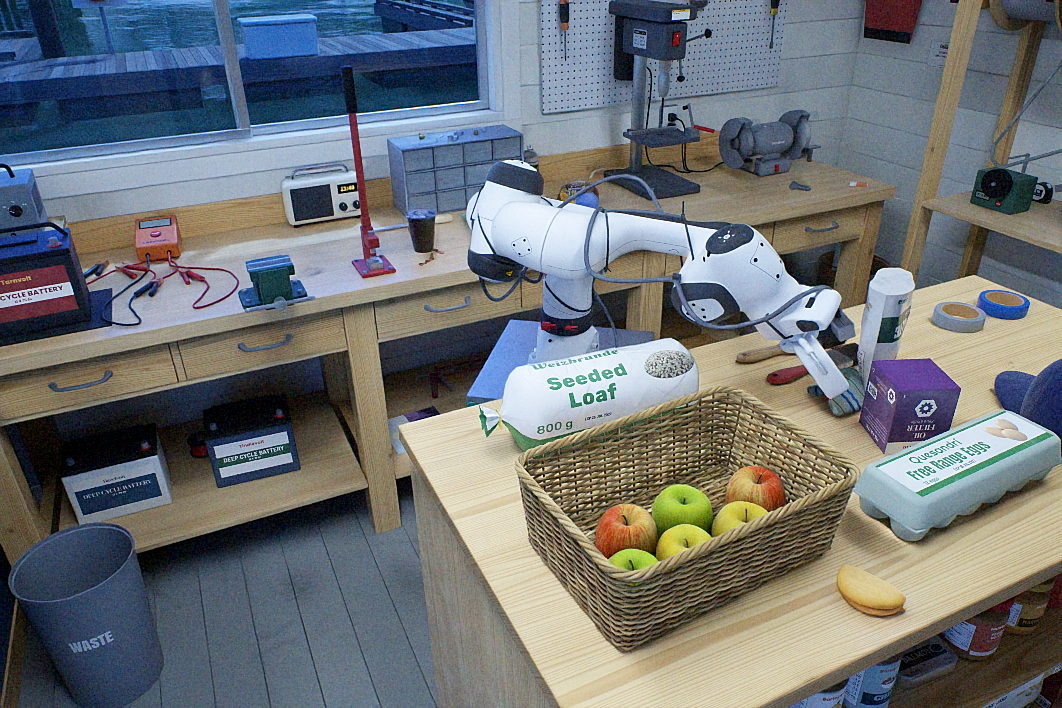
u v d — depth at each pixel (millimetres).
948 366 1379
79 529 2051
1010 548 979
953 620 901
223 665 2162
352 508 2738
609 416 1147
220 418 2492
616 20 2840
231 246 2483
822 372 1134
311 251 2431
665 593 818
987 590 919
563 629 881
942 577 939
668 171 3031
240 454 2470
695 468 1118
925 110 3200
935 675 1131
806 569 955
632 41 2785
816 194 2838
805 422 1234
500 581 947
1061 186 2472
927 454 1037
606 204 2782
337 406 2989
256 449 2482
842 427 1220
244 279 2245
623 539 912
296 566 2493
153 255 2369
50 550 2020
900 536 991
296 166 2625
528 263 1290
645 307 2690
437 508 1161
